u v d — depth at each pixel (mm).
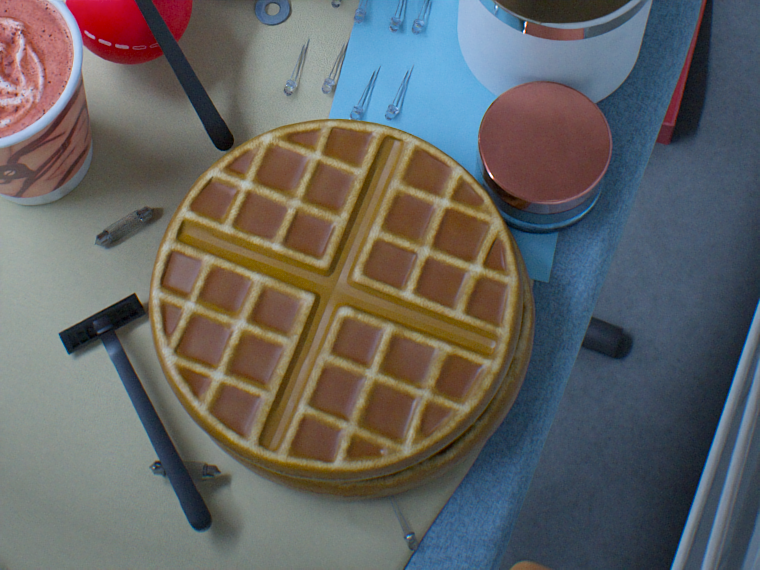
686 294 1815
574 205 899
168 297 886
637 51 950
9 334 924
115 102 978
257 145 918
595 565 1706
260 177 912
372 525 871
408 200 902
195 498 863
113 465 891
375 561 863
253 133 965
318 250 894
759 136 1884
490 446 885
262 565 866
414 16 988
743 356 493
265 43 988
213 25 994
